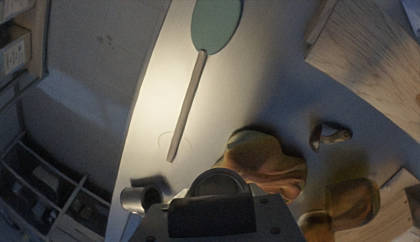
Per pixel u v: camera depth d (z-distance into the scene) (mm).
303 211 405
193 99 321
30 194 1849
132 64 1339
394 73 204
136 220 575
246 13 241
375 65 208
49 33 1335
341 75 228
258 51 263
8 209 1460
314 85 267
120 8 1148
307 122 298
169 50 288
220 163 344
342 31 201
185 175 416
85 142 1892
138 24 1185
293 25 234
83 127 1784
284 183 314
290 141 322
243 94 299
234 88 297
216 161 378
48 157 2287
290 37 243
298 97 282
